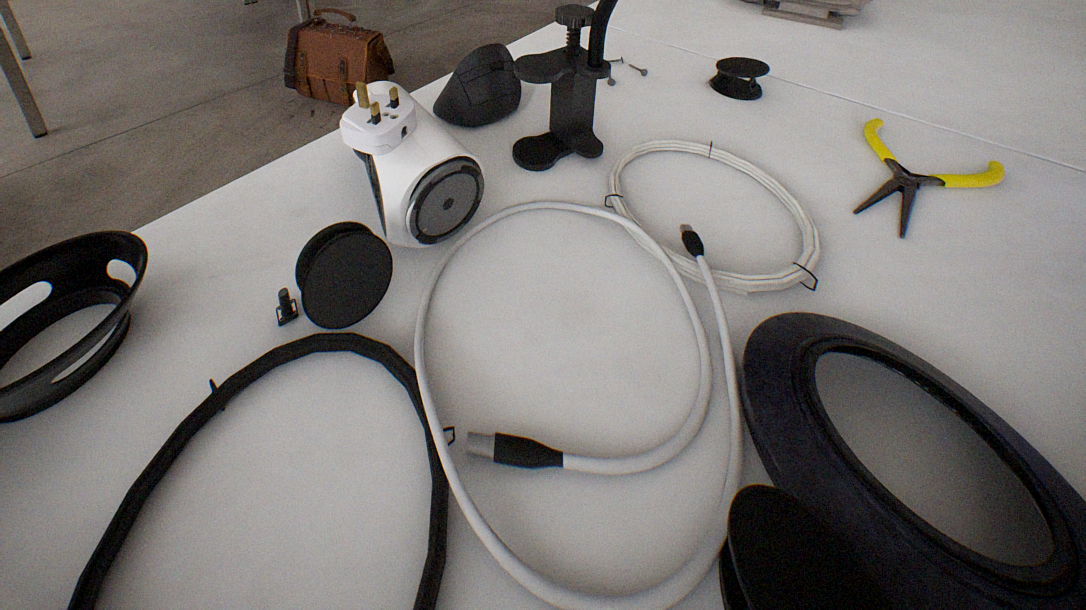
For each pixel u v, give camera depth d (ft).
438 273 1.054
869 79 1.857
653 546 0.686
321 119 5.724
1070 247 1.155
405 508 0.721
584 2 9.445
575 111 1.390
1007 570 0.616
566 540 0.690
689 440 0.781
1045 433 0.825
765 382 0.810
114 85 6.631
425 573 0.640
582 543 0.688
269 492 0.743
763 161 1.411
